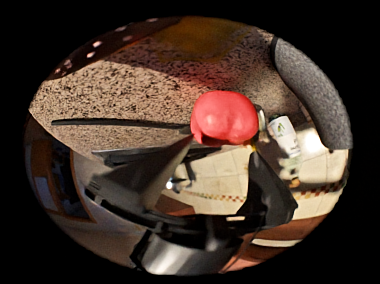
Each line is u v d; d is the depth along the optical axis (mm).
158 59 50
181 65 64
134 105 113
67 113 62
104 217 988
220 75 82
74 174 1054
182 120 190
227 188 544
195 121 108
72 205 1218
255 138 386
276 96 122
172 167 68
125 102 101
